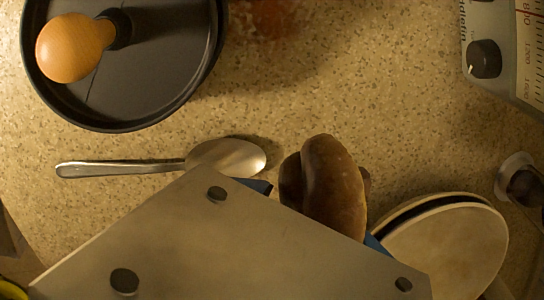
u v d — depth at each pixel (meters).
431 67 0.274
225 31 0.231
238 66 0.263
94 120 0.212
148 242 0.081
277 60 0.264
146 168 0.279
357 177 0.138
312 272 0.096
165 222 0.090
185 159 0.291
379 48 0.265
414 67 0.273
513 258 0.388
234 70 0.264
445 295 0.330
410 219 0.258
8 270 1.482
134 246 0.078
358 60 0.268
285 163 0.173
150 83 0.208
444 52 0.269
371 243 0.157
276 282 0.087
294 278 0.091
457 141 0.305
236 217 0.106
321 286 0.092
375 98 0.282
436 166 0.314
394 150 0.303
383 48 0.265
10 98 0.254
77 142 0.277
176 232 0.089
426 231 0.310
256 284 0.083
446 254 0.327
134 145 0.283
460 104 0.289
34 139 0.272
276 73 0.268
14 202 0.296
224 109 0.276
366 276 0.103
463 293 0.320
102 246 0.073
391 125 0.293
